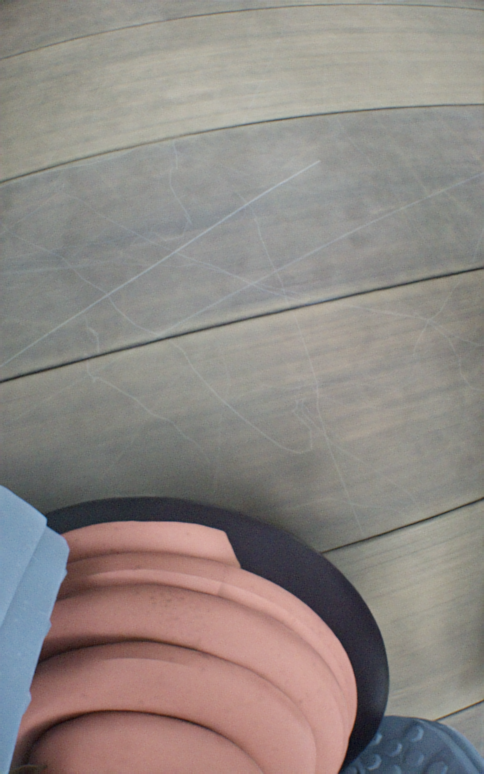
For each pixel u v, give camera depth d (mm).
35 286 103
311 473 99
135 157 109
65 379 100
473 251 109
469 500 100
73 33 117
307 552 62
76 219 106
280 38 119
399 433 101
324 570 61
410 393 103
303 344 103
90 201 107
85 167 108
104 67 115
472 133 116
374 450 100
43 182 107
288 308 105
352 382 103
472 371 104
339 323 105
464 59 122
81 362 101
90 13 119
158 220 107
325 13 123
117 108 112
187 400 100
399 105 117
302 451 100
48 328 101
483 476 101
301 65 117
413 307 106
